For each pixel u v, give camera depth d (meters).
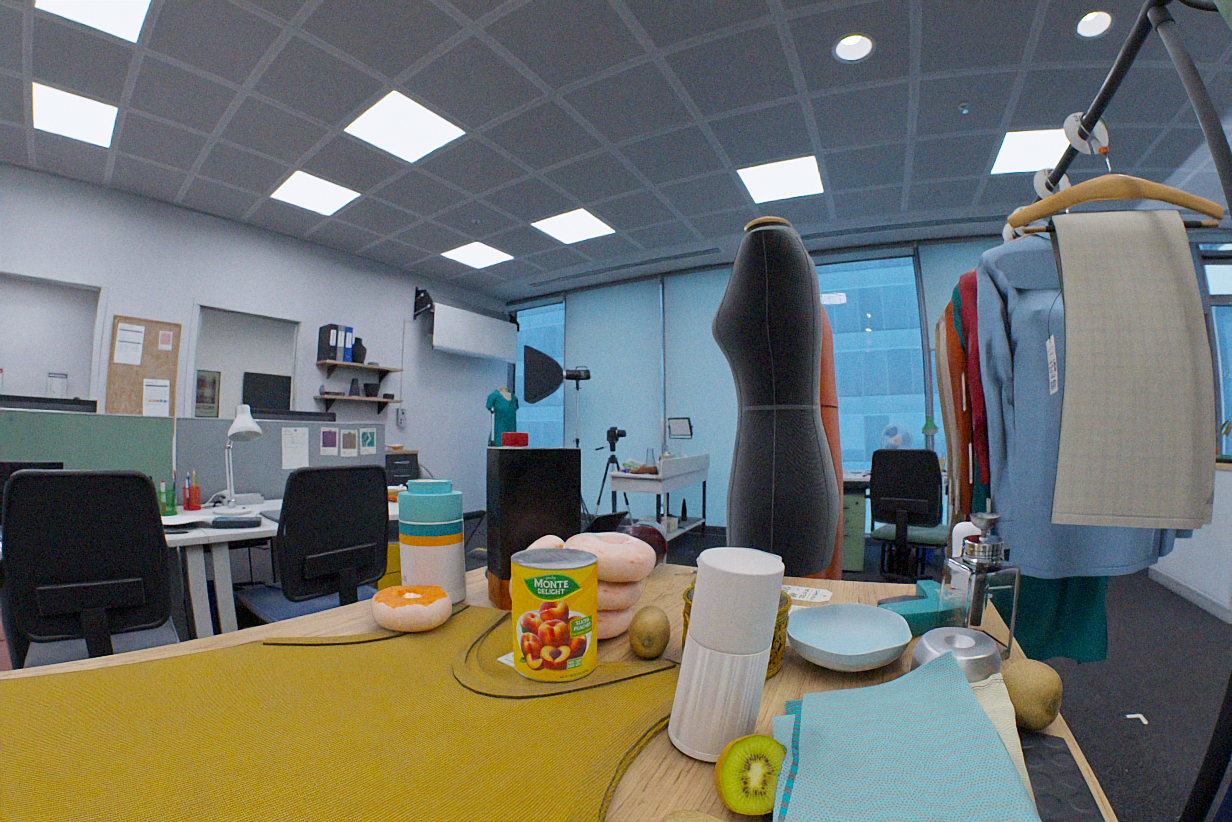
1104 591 0.755
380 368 4.292
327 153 2.476
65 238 1.959
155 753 0.165
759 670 0.247
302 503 1.299
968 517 1.052
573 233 4.043
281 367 6.585
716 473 4.702
